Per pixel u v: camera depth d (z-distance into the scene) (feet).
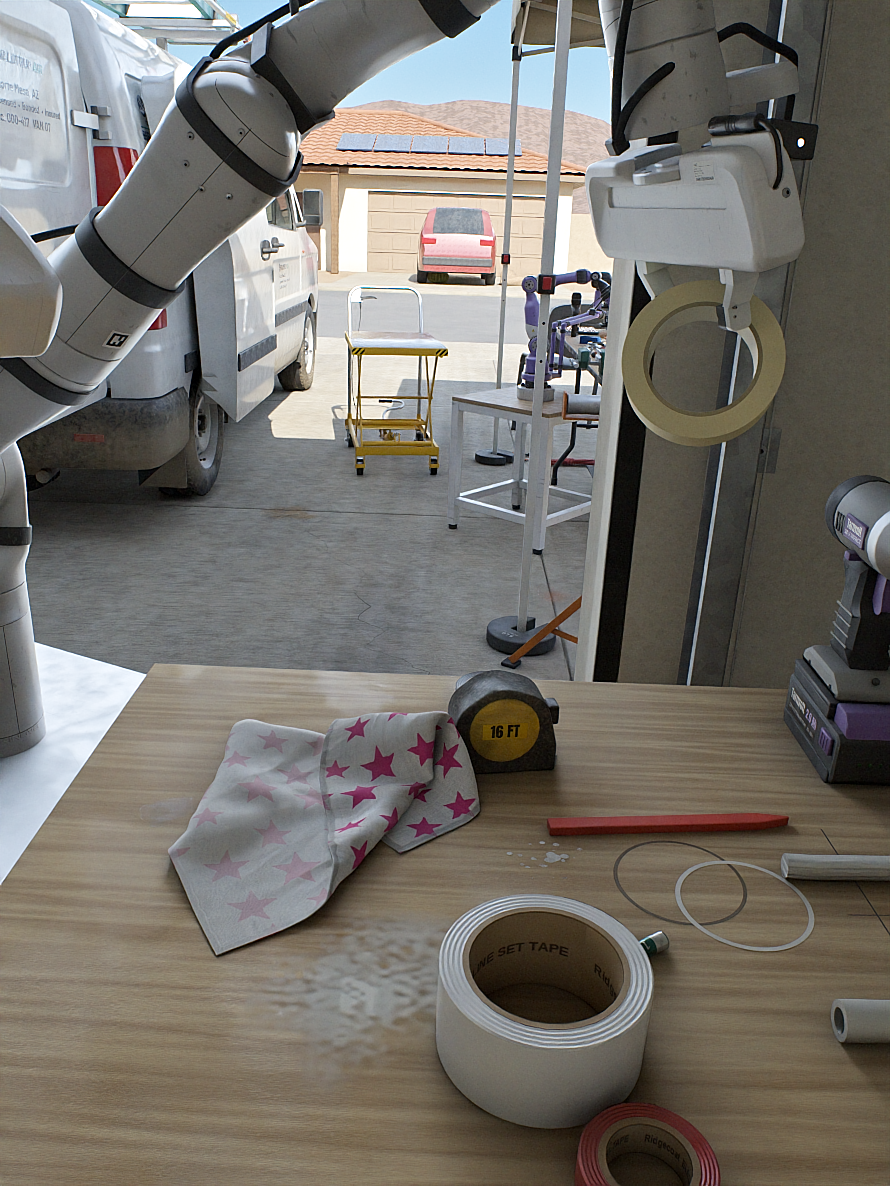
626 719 2.600
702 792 2.268
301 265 20.734
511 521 13.121
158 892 1.861
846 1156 1.357
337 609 9.905
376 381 24.604
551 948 1.628
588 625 4.073
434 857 2.000
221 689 2.686
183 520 12.656
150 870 1.924
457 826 2.100
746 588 3.521
